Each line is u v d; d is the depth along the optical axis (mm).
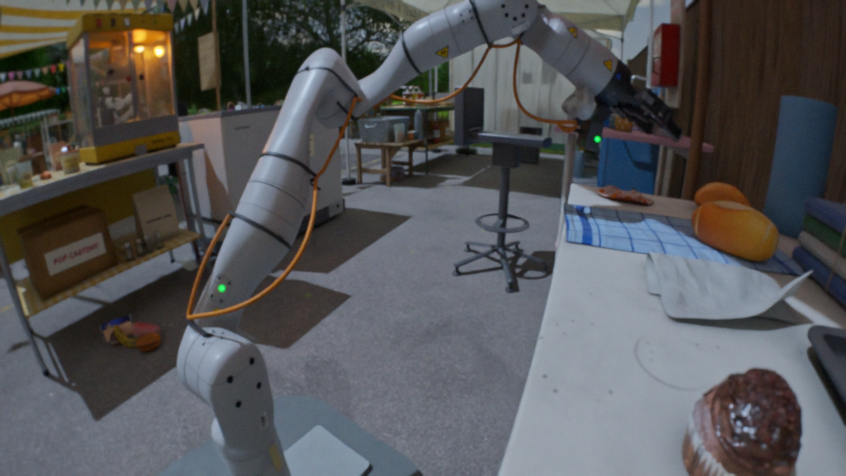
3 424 705
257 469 409
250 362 386
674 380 202
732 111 1107
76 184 1105
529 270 2024
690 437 142
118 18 1133
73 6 2814
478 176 4379
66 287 1127
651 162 2030
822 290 278
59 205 1388
